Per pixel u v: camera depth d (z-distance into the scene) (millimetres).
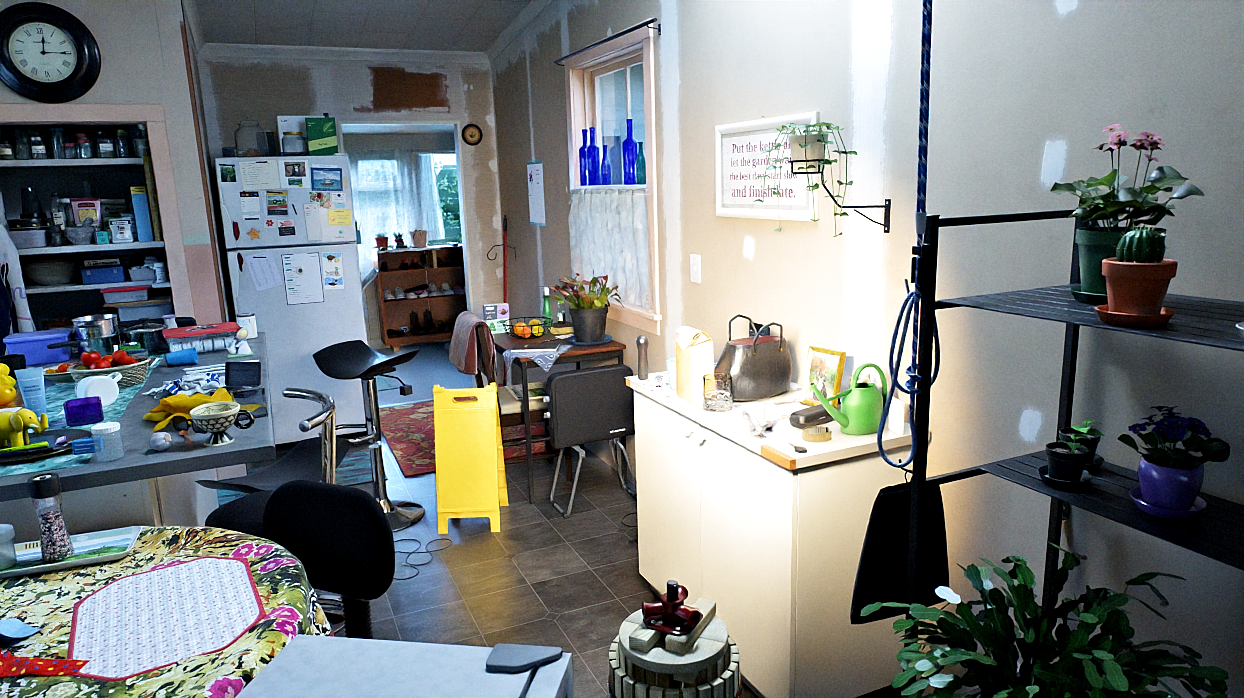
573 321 4011
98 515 1938
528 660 1167
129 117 3908
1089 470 1632
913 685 1326
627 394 3819
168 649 1419
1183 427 1374
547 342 4027
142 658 1394
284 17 4481
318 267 4716
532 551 3418
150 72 3927
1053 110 1751
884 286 2292
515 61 5087
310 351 4783
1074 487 1544
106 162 4077
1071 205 1738
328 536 1858
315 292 4734
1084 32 1667
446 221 15132
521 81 5025
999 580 2038
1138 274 1212
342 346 3788
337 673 1168
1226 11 1425
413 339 7626
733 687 1692
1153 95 1555
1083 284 1471
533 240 5177
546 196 4848
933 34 2026
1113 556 1744
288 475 2775
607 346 3949
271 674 1171
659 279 3592
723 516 2377
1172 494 1403
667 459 2681
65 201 4192
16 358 2868
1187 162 1513
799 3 2488
